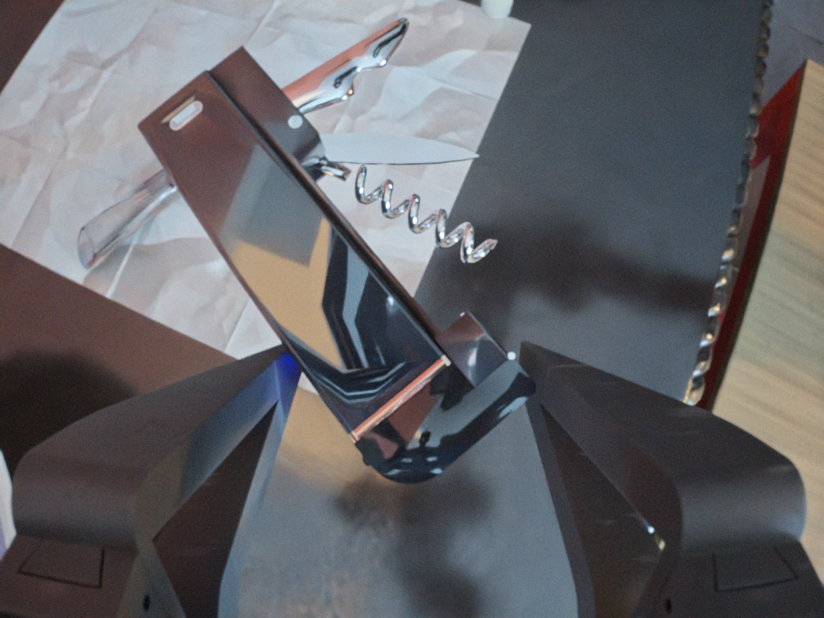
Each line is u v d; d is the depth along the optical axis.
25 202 0.366
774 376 0.462
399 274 0.352
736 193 0.369
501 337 0.344
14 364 0.340
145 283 0.352
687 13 0.399
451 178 0.366
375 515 0.321
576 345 0.342
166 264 0.355
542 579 0.312
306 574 0.313
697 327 0.344
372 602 0.310
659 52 0.390
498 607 0.309
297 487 0.325
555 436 0.123
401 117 0.376
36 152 0.375
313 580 0.312
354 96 0.380
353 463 0.328
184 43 0.393
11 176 0.371
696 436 0.084
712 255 0.355
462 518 0.320
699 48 0.392
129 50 0.393
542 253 0.355
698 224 0.360
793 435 0.450
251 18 0.397
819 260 0.486
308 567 0.314
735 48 0.393
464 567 0.314
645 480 0.080
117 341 0.344
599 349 0.342
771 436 0.451
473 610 0.308
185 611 0.097
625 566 0.101
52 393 0.336
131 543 0.069
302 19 0.396
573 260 0.354
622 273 0.352
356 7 0.398
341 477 0.326
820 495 0.438
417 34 0.392
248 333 0.344
